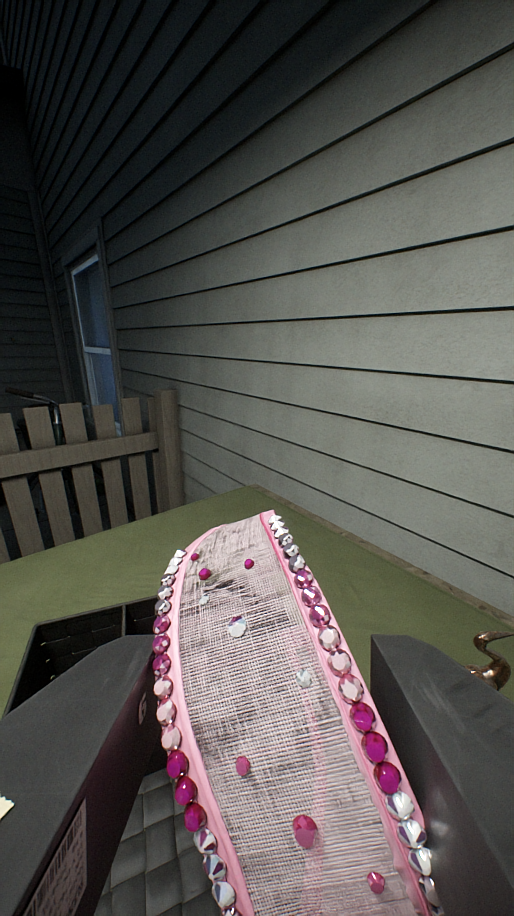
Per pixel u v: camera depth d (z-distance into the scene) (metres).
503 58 0.468
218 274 1.075
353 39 0.610
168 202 1.230
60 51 1.731
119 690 0.068
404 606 0.538
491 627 0.502
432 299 0.596
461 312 0.573
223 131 0.924
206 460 1.407
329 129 0.681
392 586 0.583
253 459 1.133
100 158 1.616
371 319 0.704
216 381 1.217
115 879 0.257
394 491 0.743
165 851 0.272
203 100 0.961
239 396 1.136
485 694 0.066
